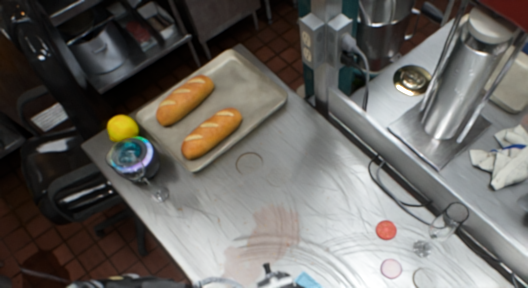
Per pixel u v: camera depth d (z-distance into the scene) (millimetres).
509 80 942
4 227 1795
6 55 1404
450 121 793
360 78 1250
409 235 798
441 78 730
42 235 1780
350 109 818
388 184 841
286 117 907
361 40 1026
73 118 963
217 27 1988
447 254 782
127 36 1921
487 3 555
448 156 848
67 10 1452
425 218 811
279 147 877
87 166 1115
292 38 2215
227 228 805
